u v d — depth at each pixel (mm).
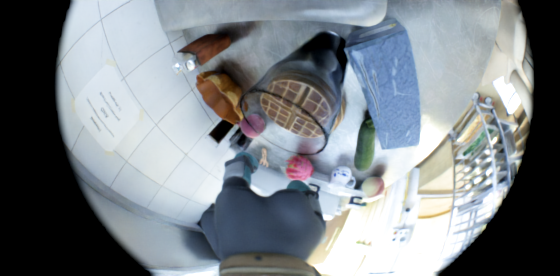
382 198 2387
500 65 124
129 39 237
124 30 211
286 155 593
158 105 372
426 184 1227
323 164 509
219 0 185
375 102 186
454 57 137
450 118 188
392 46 134
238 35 302
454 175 676
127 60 245
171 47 388
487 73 174
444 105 185
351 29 202
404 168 337
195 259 170
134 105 283
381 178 423
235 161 133
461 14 98
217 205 74
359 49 155
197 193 526
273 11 163
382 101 180
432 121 215
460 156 772
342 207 1002
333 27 212
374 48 145
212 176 628
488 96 638
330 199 656
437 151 1309
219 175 677
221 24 303
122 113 238
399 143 208
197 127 541
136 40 261
